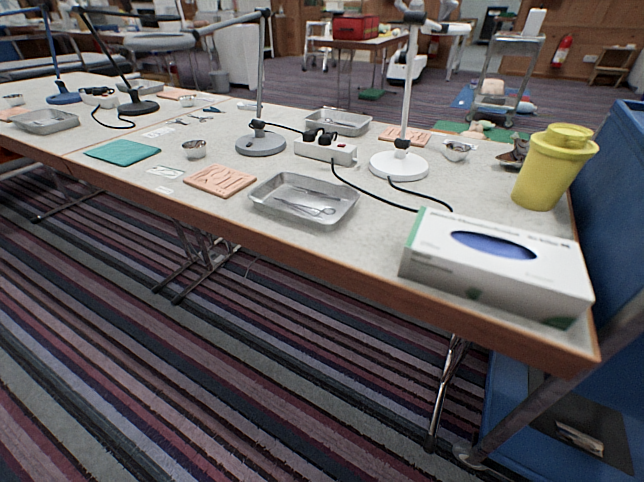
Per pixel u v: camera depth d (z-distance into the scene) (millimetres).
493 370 897
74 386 1074
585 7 4480
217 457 907
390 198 679
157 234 1763
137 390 1062
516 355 442
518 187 645
